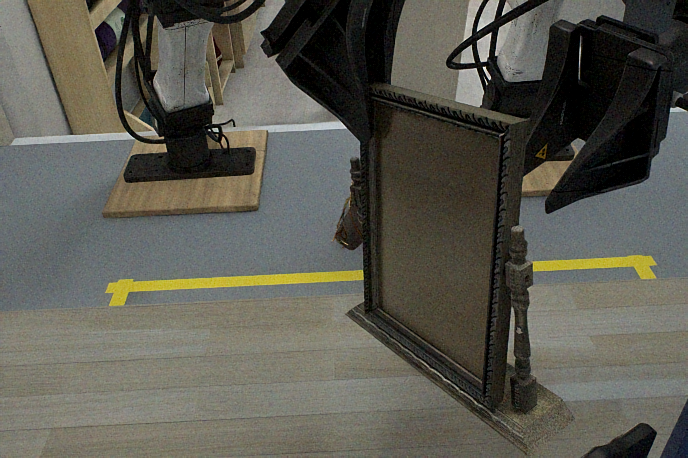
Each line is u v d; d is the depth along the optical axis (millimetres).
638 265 787
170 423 627
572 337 696
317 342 705
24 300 781
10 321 751
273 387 658
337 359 684
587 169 449
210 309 754
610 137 428
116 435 619
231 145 1044
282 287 781
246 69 3203
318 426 618
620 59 431
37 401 656
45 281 808
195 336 720
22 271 826
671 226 847
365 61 427
